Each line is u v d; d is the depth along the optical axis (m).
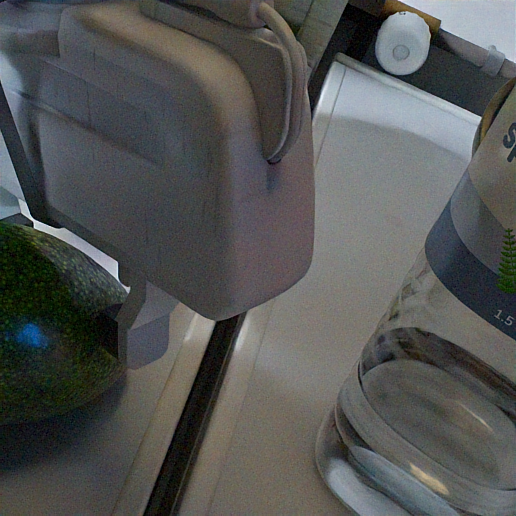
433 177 0.713
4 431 0.404
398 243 0.627
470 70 0.891
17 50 0.326
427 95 0.809
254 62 0.288
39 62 0.340
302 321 0.531
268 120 0.291
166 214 0.313
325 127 0.709
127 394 0.444
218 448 0.438
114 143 0.324
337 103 0.747
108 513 0.393
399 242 0.629
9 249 0.359
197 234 0.305
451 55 0.887
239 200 0.295
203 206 0.299
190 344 0.483
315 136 0.693
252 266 0.307
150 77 0.298
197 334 0.490
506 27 0.869
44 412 0.379
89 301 0.376
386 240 0.625
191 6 0.304
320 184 0.647
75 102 0.333
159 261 0.322
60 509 0.386
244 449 0.445
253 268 0.307
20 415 0.372
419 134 0.759
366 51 0.898
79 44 0.317
